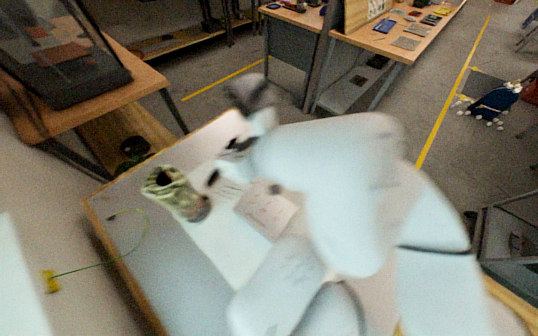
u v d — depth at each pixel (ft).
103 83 2.962
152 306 1.505
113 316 1.511
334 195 0.409
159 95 7.224
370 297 1.602
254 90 0.606
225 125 2.753
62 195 2.251
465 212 4.788
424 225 0.642
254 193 1.921
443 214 0.588
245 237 1.843
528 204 5.115
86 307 1.381
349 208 0.403
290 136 0.508
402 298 0.664
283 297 0.749
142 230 1.843
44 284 1.160
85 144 4.959
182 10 8.838
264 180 2.231
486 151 6.217
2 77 3.203
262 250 1.781
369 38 4.368
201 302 1.534
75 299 1.359
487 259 3.553
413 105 7.542
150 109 6.730
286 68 8.825
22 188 1.795
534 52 11.141
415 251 0.668
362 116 0.373
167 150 2.437
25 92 2.996
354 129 0.355
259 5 9.655
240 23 9.943
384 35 4.513
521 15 15.445
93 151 5.073
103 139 4.887
